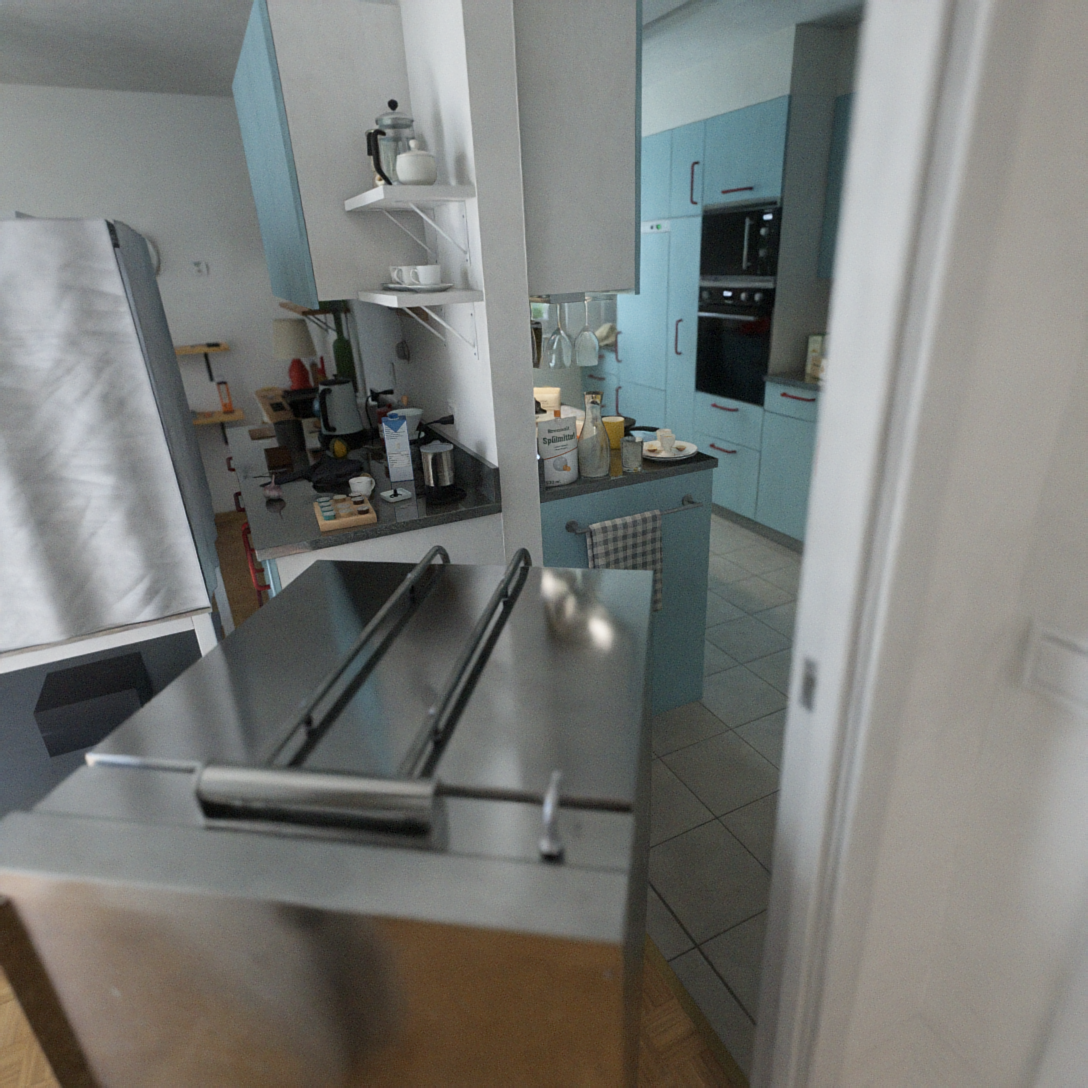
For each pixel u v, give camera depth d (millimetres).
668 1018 1523
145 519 1626
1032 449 725
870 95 584
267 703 1119
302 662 1229
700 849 1939
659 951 1665
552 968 769
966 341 604
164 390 1660
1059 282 653
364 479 2009
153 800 945
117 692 2088
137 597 1673
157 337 1745
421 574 1486
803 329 3619
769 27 3056
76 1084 1030
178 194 3928
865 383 627
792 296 3516
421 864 803
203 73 3396
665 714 2502
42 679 2467
